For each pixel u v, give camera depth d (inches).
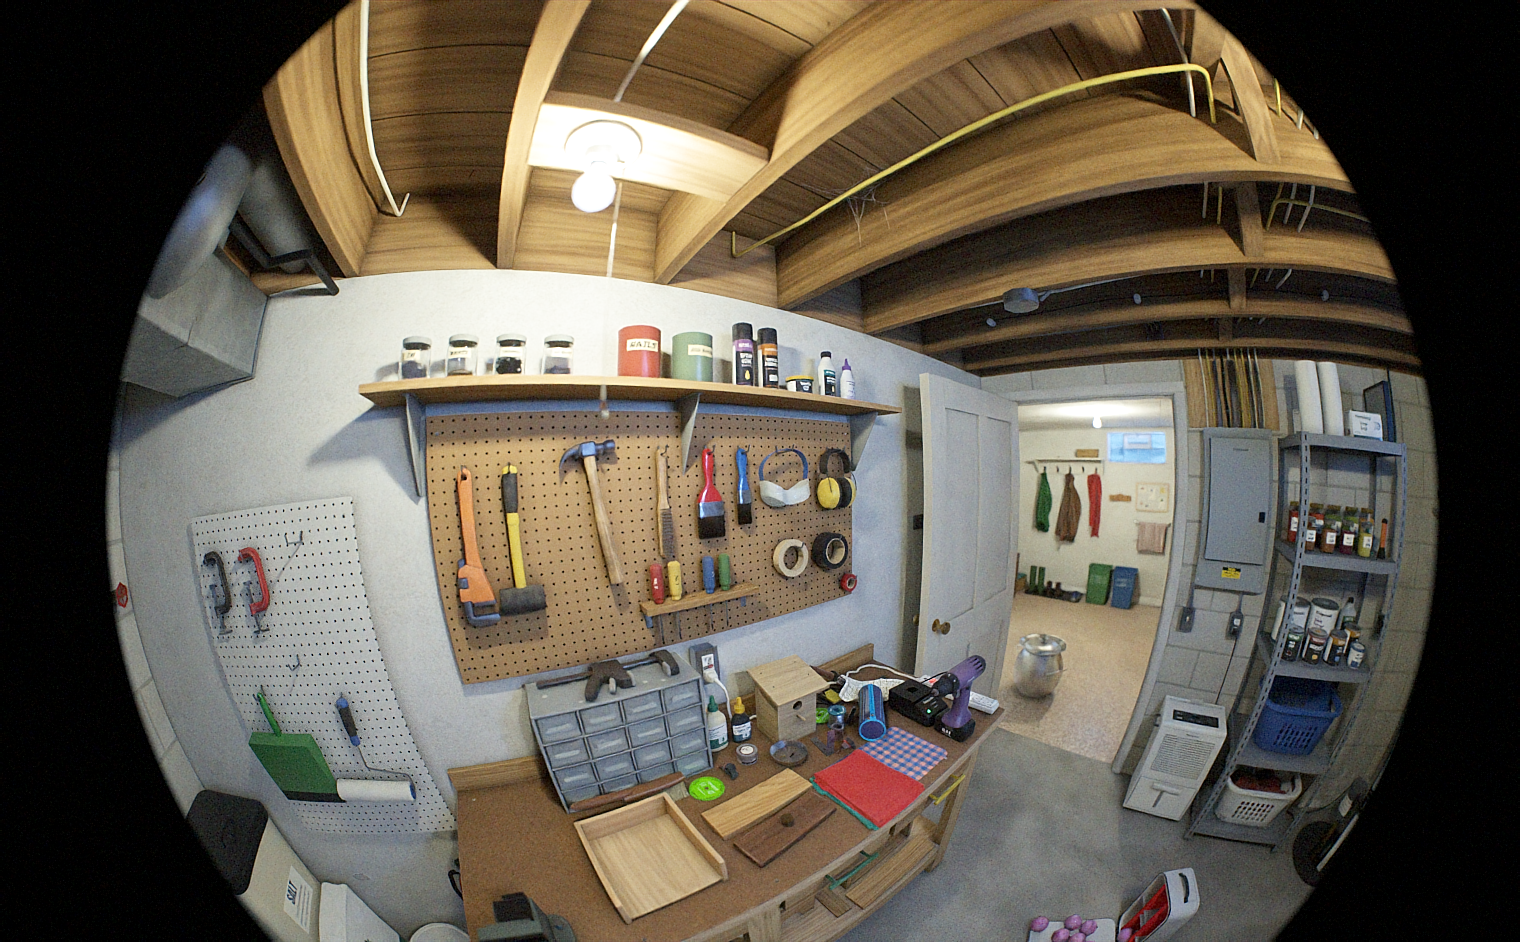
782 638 48.74
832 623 53.89
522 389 26.27
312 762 13.63
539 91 9.54
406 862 18.83
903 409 60.58
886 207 29.90
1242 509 33.44
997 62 11.74
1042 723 76.44
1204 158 6.82
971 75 13.88
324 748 15.89
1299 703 18.46
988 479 64.25
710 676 39.26
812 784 32.19
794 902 22.96
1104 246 25.21
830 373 45.09
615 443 34.45
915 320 47.73
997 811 53.03
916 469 63.44
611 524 34.74
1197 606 42.57
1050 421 142.19
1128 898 21.62
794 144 17.07
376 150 10.90
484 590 26.69
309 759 13.44
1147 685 49.22
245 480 12.75
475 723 27.46
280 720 12.83
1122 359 51.66
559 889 17.50
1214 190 10.26
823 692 48.42
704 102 19.17
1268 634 28.05
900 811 27.31
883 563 59.64
